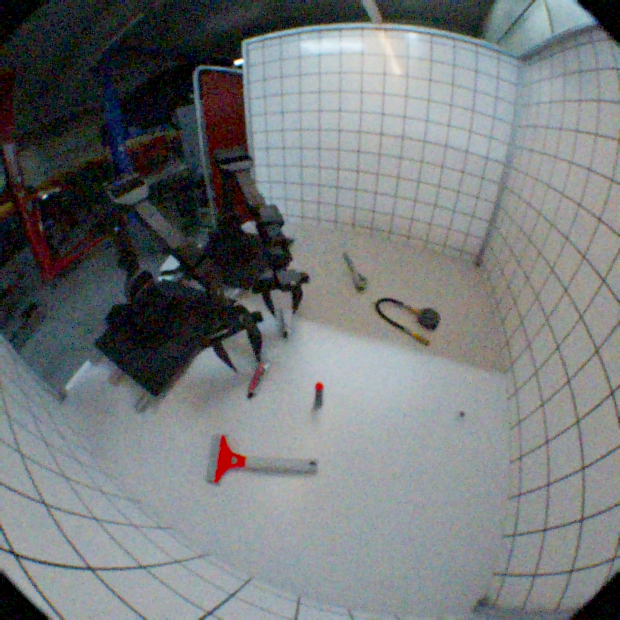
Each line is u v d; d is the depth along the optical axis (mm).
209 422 488
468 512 309
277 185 1160
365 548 291
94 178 6892
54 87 2007
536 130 412
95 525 131
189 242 433
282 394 550
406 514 334
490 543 240
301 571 260
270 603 166
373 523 328
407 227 1052
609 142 128
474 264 995
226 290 842
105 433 423
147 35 2445
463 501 330
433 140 754
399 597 199
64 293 2250
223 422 490
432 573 226
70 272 2665
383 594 210
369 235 1159
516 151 583
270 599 179
